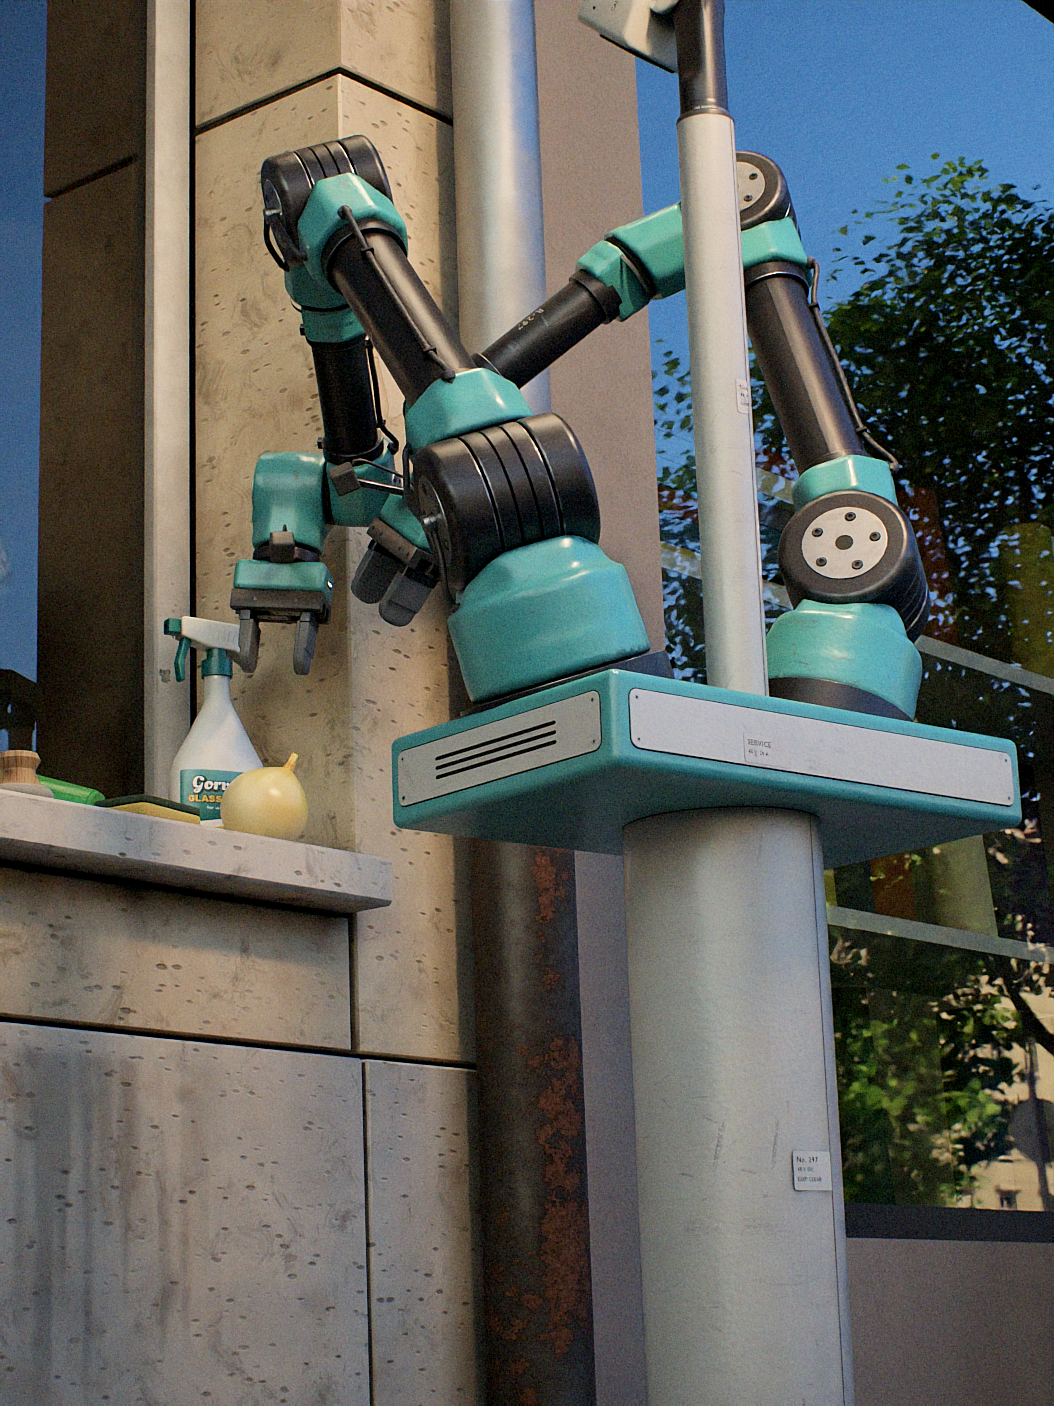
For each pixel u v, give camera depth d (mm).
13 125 3196
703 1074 2283
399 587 2772
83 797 2741
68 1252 2525
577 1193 2916
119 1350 2548
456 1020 3017
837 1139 2321
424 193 3251
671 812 2346
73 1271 2525
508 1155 2910
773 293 2784
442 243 3259
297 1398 2708
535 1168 2900
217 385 3210
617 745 2173
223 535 3159
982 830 2478
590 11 2621
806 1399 2220
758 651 2413
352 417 2844
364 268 2539
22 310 3921
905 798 2372
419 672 3080
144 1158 2618
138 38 3323
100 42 3333
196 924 2747
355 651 3006
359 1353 2786
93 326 3813
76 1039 2583
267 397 3153
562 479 2312
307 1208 2770
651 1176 2300
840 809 2365
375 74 3222
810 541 2586
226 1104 2713
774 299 2780
